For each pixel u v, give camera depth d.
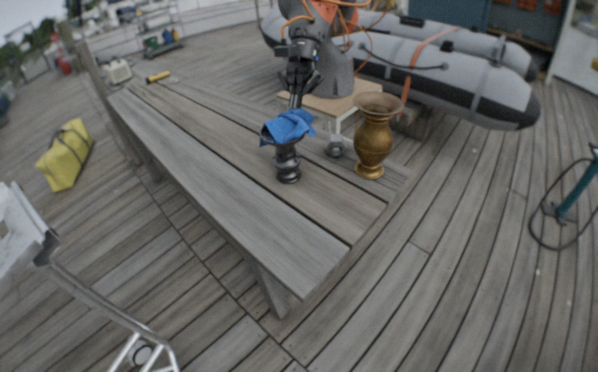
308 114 0.684
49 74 6.892
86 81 4.440
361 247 1.258
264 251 0.545
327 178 0.695
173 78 1.452
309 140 0.829
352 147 0.786
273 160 0.671
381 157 0.614
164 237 1.388
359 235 0.555
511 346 0.771
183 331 0.993
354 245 0.550
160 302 1.097
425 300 1.013
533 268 1.005
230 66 3.490
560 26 2.396
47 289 1.112
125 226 1.462
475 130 1.930
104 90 1.466
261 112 0.994
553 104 2.326
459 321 0.913
